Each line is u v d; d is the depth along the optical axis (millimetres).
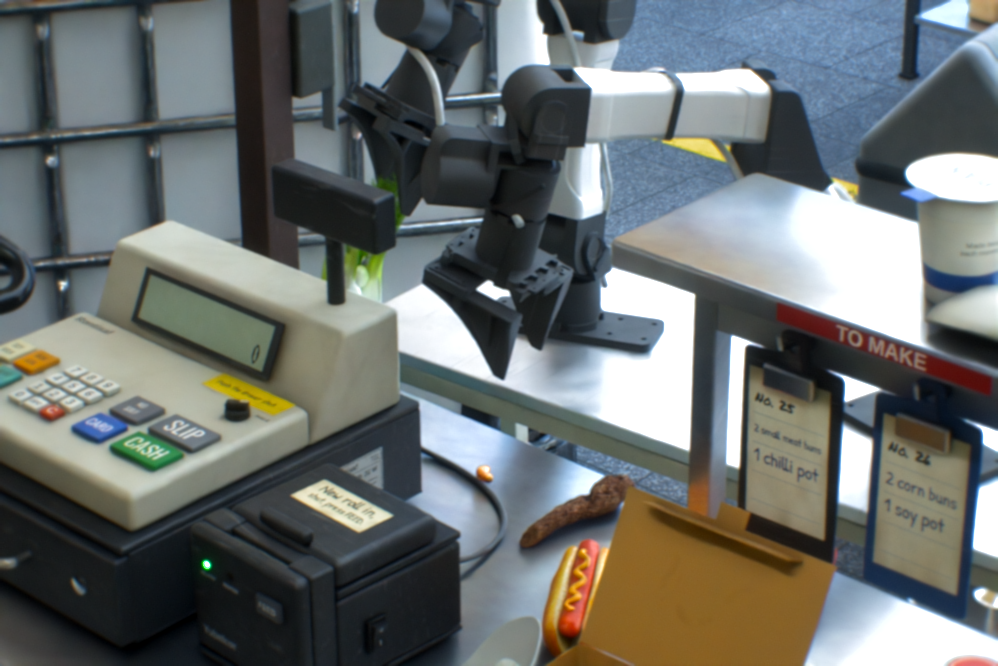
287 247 2913
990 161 1913
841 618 2189
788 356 2042
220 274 2375
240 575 2051
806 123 2269
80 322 2420
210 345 2341
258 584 2035
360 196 2225
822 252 2006
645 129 2247
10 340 3884
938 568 2002
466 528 2341
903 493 2003
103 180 3807
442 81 2390
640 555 2004
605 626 2014
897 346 1858
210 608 2103
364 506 2113
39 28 3665
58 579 2169
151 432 2203
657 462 2535
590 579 2173
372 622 2072
